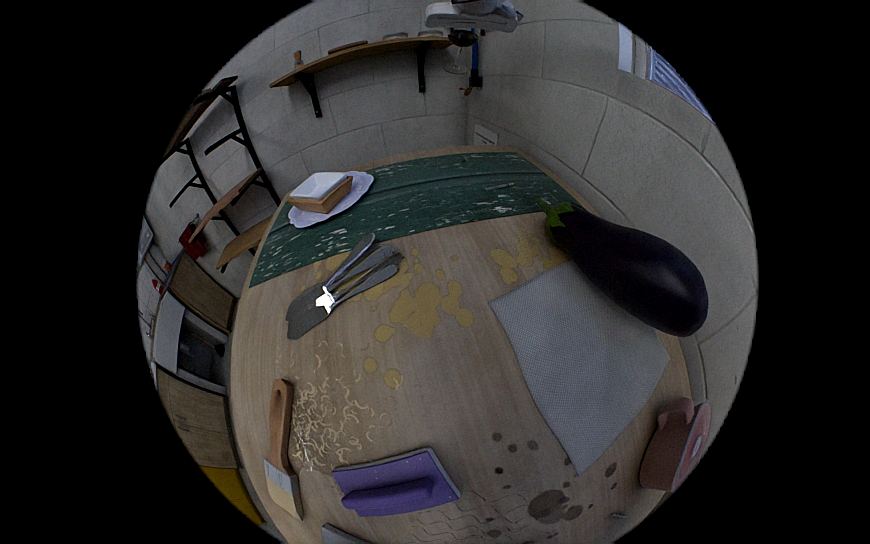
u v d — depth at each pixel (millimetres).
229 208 578
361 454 118
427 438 132
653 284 113
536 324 189
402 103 623
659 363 138
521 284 218
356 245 232
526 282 218
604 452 97
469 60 458
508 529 60
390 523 68
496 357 174
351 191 344
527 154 490
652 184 167
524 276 225
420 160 414
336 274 216
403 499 72
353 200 302
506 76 363
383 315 200
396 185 345
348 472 95
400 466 105
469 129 786
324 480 90
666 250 104
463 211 290
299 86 332
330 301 201
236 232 710
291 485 64
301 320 185
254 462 66
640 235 132
